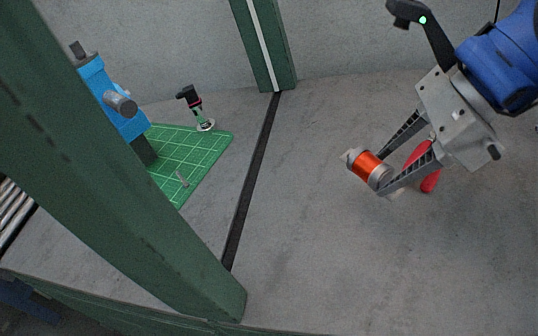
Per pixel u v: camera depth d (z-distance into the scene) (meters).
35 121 0.140
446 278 0.339
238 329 0.388
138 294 0.437
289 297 0.382
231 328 0.391
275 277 0.409
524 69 0.222
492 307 0.295
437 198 0.427
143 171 0.224
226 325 0.386
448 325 0.299
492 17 0.691
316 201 0.489
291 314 0.363
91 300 0.519
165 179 0.628
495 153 0.231
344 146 0.564
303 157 0.571
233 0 0.615
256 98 0.775
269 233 0.467
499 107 0.262
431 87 0.326
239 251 0.456
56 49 0.150
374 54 0.857
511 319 0.279
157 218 0.236
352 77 0.735
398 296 0.342
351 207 0.462
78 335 1.035
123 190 0.202
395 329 0.315
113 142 0.195
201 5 0.836
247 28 0.660
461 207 0.403
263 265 0.428
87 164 0.172
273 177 0.554
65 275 0.499
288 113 0.689
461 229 0.379
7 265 0.559
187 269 0.269
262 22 0.643
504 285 0.308
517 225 0.354
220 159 0.631
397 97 0.632
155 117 0.857
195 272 0.281
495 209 0.383
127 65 1.039
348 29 0.818
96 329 1.042
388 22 0.777
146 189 0.226
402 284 0.352
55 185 0.182
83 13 0.900
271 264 0.426
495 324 0.281
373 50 0.849
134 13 0.881
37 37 0.138
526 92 0.224
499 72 0.205
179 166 0.648
